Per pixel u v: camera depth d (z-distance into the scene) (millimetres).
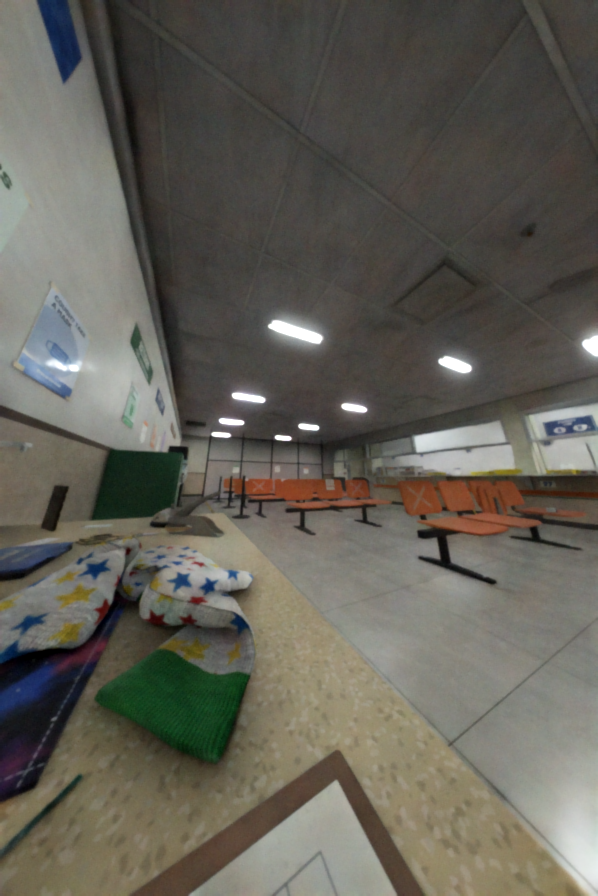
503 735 562
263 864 59
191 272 1712
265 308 2071
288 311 2106
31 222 585
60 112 624
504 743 545
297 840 63
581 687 693
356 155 1087
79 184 745
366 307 2051
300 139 1035
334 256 1582
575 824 417
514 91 905
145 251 1350
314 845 62
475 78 877
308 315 2153
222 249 1539
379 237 1456
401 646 859
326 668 124
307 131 1013
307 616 171
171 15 761
